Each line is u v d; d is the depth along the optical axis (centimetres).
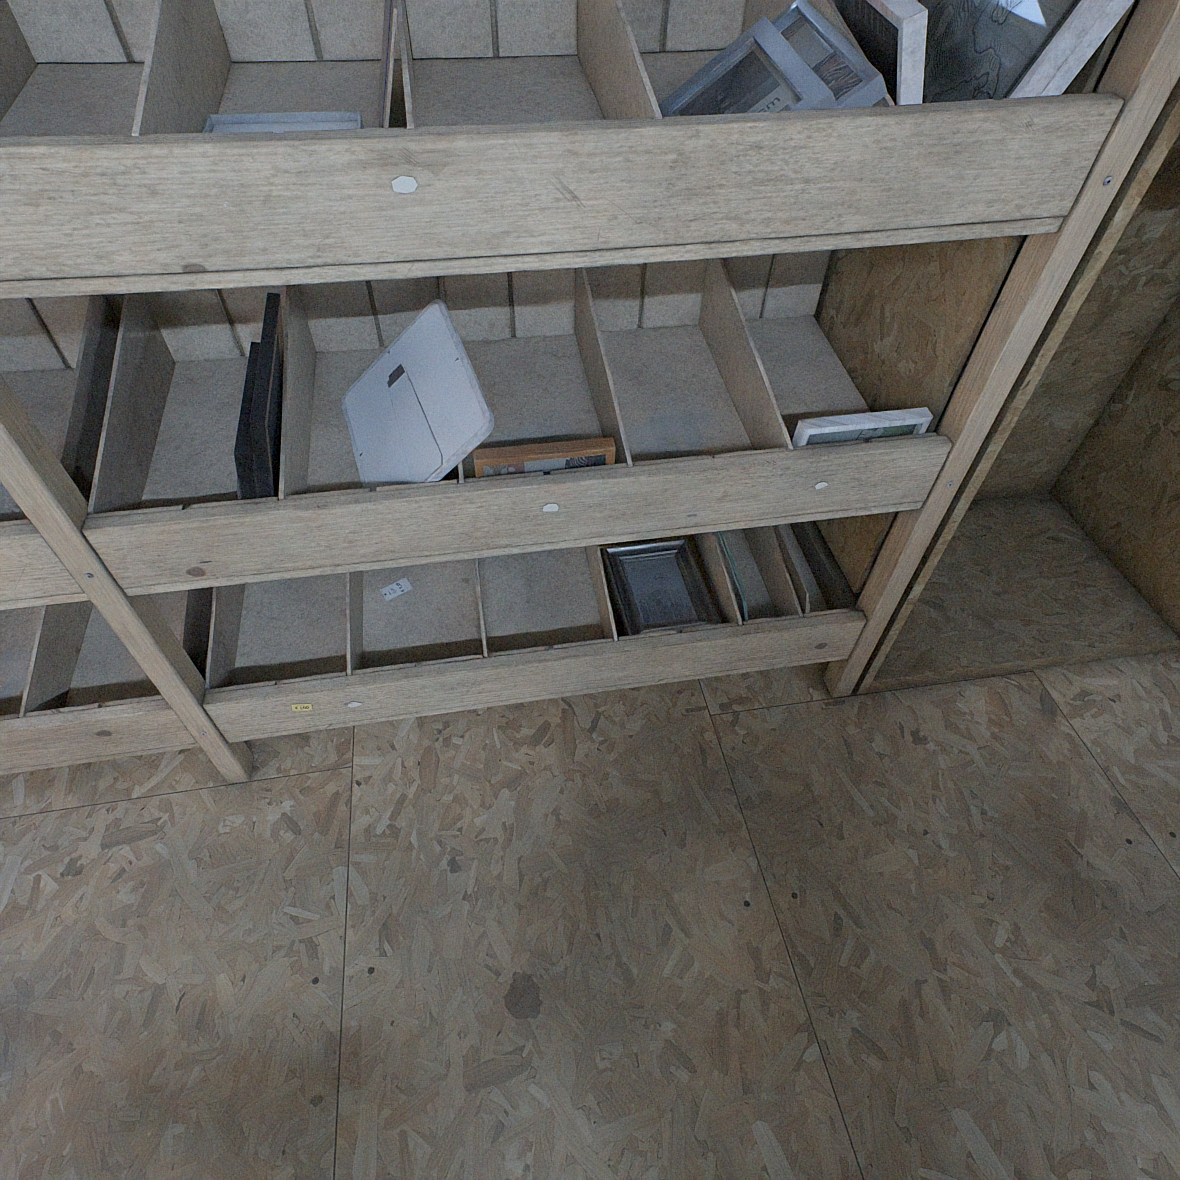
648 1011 96.5
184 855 109.0
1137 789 118.3
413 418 88.6
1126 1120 90.4
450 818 113.1
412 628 118.7
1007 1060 93.9
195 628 110.7
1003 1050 94.6
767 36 68.7
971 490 93.9
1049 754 122.0
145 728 102.6
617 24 67.1
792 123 58.6
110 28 78.0
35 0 75.7
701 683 129.9
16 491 71.1
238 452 75.3
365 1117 89.0
